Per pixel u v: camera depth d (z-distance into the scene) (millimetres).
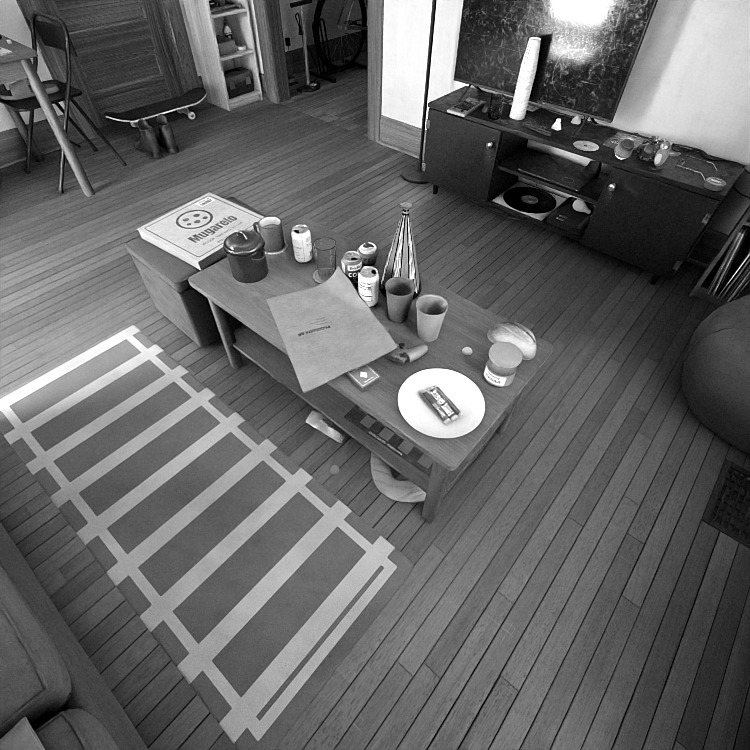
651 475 1582
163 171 2980
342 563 1364
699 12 1876
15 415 1693
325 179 2947
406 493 1508
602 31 1957
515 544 1416
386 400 1212
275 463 1581
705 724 1131
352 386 1242
